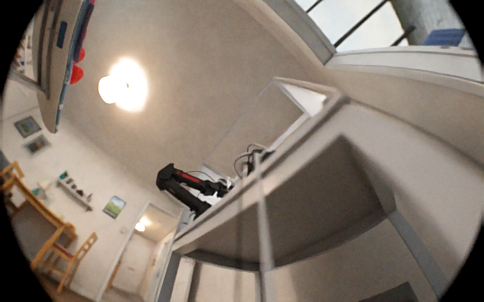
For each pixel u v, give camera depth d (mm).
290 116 1881
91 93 1561
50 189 1003
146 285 2559
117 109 1756
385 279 321
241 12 1208
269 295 80
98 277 899
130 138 2041
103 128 1919
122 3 956
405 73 414
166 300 287
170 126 1946
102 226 1439
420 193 60
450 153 322
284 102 1780
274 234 426
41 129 1166
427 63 290
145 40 1293
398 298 83
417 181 66
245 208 258
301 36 1068
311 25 993
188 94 1713
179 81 1618
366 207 377
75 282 612
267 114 1870
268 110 1841
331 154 192
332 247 443
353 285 416
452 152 312
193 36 1337
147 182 2603
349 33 1183
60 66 200
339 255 593
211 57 1484
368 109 1014
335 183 297
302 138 234
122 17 1065
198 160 2270
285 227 400
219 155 2216
